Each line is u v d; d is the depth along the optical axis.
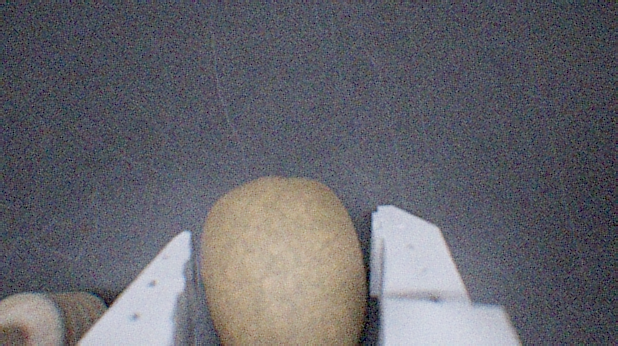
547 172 0.133
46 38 0.141
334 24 0.147
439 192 0.130
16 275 0.118
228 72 0.139
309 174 0.130
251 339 0.076
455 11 0.151
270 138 0.133
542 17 0.151
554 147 0.136
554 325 0.120
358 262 0.088
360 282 0.086
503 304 0.121
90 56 0.139
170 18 0.145
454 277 0.079
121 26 0.143
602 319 0.121
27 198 0.124
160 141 0.131
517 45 0.147
